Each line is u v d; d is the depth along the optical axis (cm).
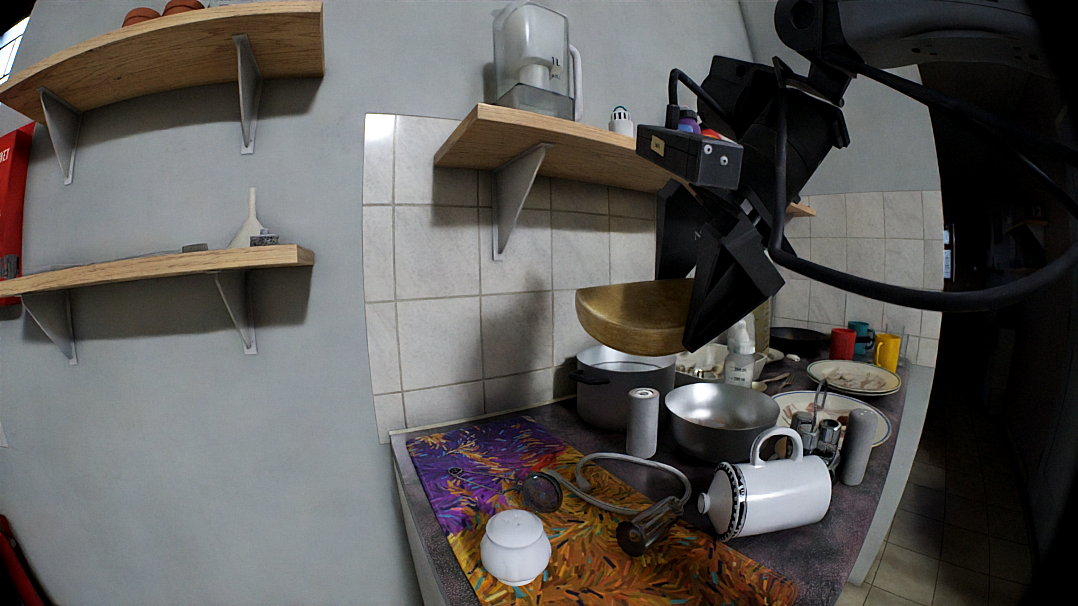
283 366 47.6
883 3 8.8
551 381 71.6
